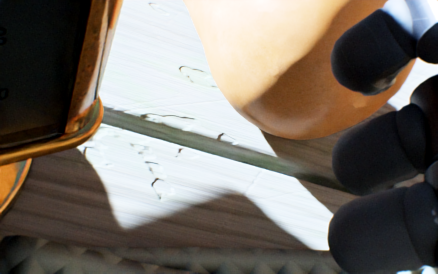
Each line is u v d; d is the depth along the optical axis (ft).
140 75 0.591
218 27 0.506
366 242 0.217
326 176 0.604
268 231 0.520
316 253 0.488
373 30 0.270
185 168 0.533
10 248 0.364
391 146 0.252
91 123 0.353
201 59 0.641
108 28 0.285
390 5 0.268
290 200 0.553
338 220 0.230
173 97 0.588
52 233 0.445
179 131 0.566
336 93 0.482
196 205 0.510
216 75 0.535
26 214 0.447
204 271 0.437
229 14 0.492
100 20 0.273
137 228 0.474
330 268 0.483
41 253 0.368
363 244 0.218
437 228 0.201
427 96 0.249
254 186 0.548
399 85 0.532
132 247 0.430
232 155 0.588
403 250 0.209
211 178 0.536
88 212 0.467
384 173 0.257
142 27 0.640
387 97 0.536
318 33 0.452
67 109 0.323
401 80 0.528
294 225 0.535
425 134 0.244
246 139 0.586
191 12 0.600
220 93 0.617
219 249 0.456
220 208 0.517
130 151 0.522
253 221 0.521
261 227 0.520
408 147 0.248
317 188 0.576
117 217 0.474
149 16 0.657
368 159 0.259
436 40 0.255
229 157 0.591
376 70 0.274
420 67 0.796
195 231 0.492
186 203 0.508
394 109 0.711
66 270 0.373
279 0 0.457
